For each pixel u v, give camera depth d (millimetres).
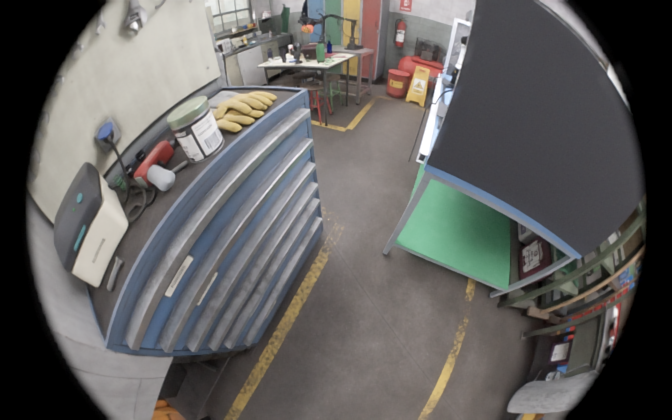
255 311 722
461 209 1188
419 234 1090
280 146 520
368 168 1708
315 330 992
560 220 355
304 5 2237
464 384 694
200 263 371
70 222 95
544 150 286
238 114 430
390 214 1437
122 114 264
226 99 503
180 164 333
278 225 689
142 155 356
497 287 880
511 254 1076
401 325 994
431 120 738
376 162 1754
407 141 1958
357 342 949
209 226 372
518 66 199
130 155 367
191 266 344
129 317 175
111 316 141
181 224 296
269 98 475
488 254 990
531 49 142
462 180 538
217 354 566
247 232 520
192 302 324
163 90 369
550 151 272
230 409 615
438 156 520
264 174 503
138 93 285
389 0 1777
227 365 812
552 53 102
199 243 355
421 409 644
